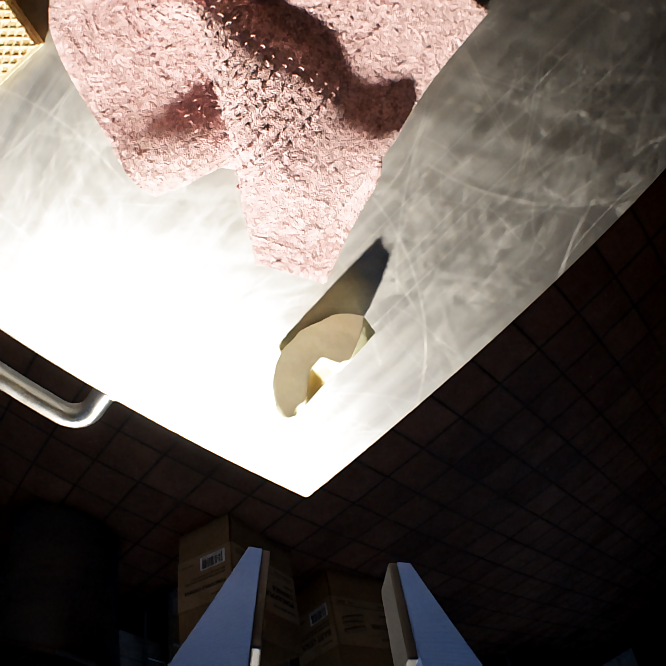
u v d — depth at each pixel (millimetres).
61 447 1466
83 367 280
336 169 217
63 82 198
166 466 1565
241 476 1634
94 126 213
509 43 220
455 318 302
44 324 262
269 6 189
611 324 1546
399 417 337
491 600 2461
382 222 263
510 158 254
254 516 1752
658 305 1541
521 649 3108
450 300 295
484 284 293
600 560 2499
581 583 2624
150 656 1852
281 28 195
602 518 2217
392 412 334
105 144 219
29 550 1403
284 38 194
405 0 200
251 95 189
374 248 270
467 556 2135
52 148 214
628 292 1488
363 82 216
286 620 1601
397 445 1664
